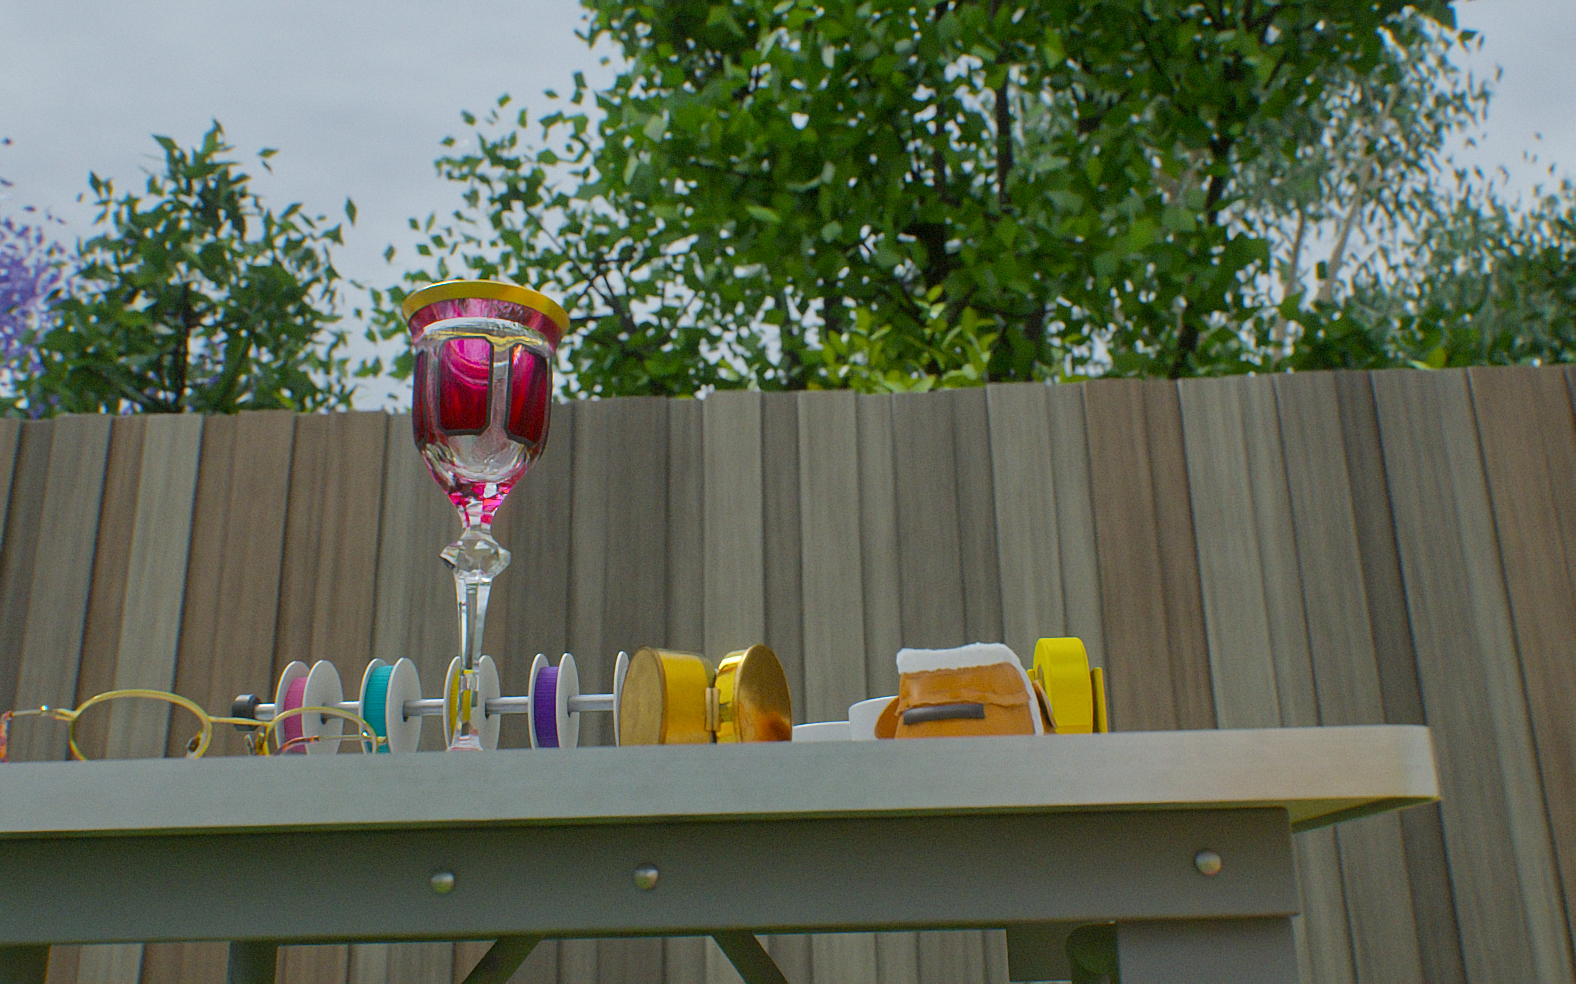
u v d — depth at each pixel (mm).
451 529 3007
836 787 446
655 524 2992
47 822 453
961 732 549
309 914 473
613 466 3035
